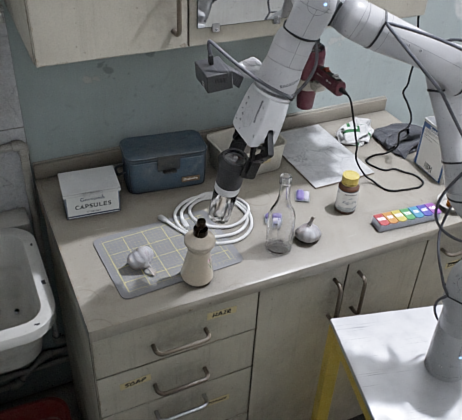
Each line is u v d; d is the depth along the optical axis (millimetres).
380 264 1596
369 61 1970
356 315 1682
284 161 1809
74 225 1527
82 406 1927
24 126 1592
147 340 1373
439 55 1076
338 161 1808
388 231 1563
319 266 1458
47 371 2125
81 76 1583
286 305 1521
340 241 1522
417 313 1565
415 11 1440
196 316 1399
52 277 1906
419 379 1399
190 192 1662
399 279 1674
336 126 1993
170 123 1778
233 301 1425
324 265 1464
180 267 1417
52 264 1878
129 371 1406
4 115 1544
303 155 1827
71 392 2166
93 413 1610
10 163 1624
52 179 1683
